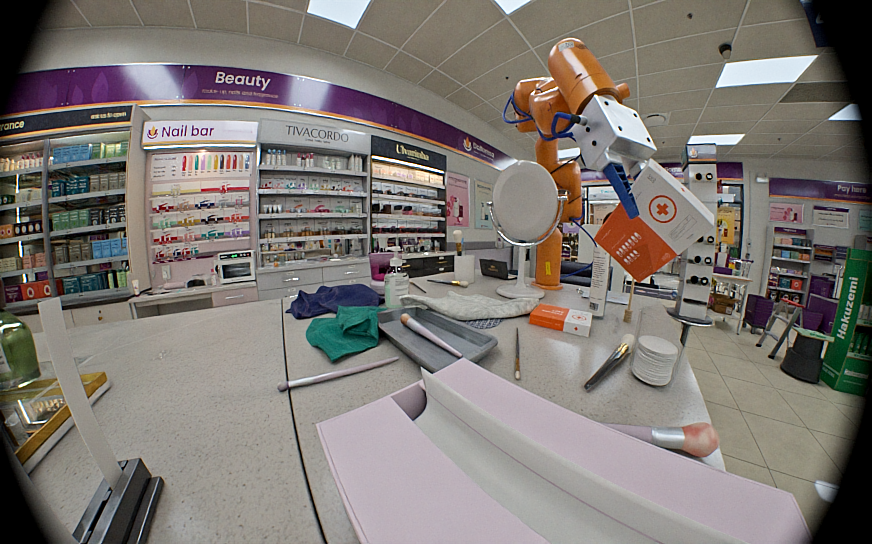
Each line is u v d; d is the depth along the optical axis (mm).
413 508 58
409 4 1389
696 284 731
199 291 1179
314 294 551
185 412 132
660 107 1974
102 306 604
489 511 55
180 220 1233
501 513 54
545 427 91
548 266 690
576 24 1317
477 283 810
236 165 1524
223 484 88
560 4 1160
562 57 212
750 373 733
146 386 135
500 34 1709
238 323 379
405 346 297
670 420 123
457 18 1556
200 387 174
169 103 951
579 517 51
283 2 1081
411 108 2741
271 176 1771
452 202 3478
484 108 3354
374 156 2331
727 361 1012
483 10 1425
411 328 392
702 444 73
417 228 3037
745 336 1203
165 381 158
